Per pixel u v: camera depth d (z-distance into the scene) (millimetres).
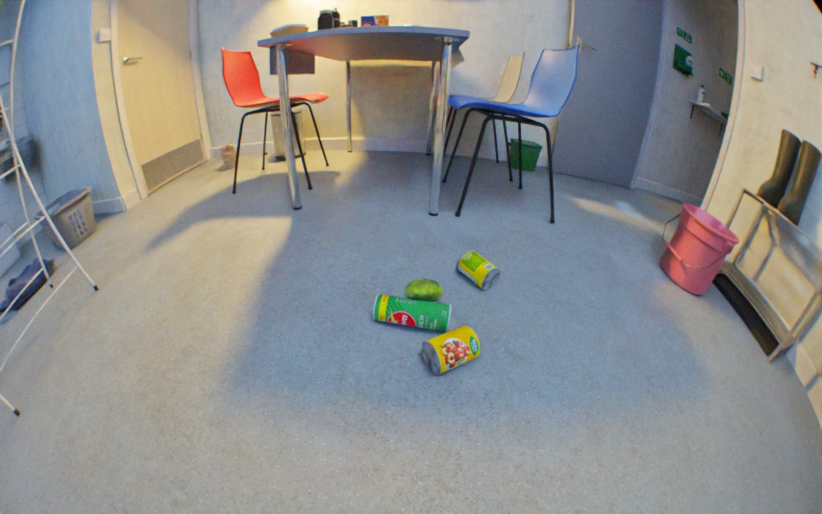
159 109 1392
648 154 1805
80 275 753
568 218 1245
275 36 768
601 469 366
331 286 791
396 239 1008
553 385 536
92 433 318
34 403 278
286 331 649
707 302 734
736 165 762
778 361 399
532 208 1305
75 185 1176
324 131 2041
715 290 797
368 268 865
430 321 635
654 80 1299
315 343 626
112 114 997
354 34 739
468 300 760
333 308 721
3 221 721
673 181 1887
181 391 476
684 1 815
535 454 416
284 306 717
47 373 371
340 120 1984
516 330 672
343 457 420
